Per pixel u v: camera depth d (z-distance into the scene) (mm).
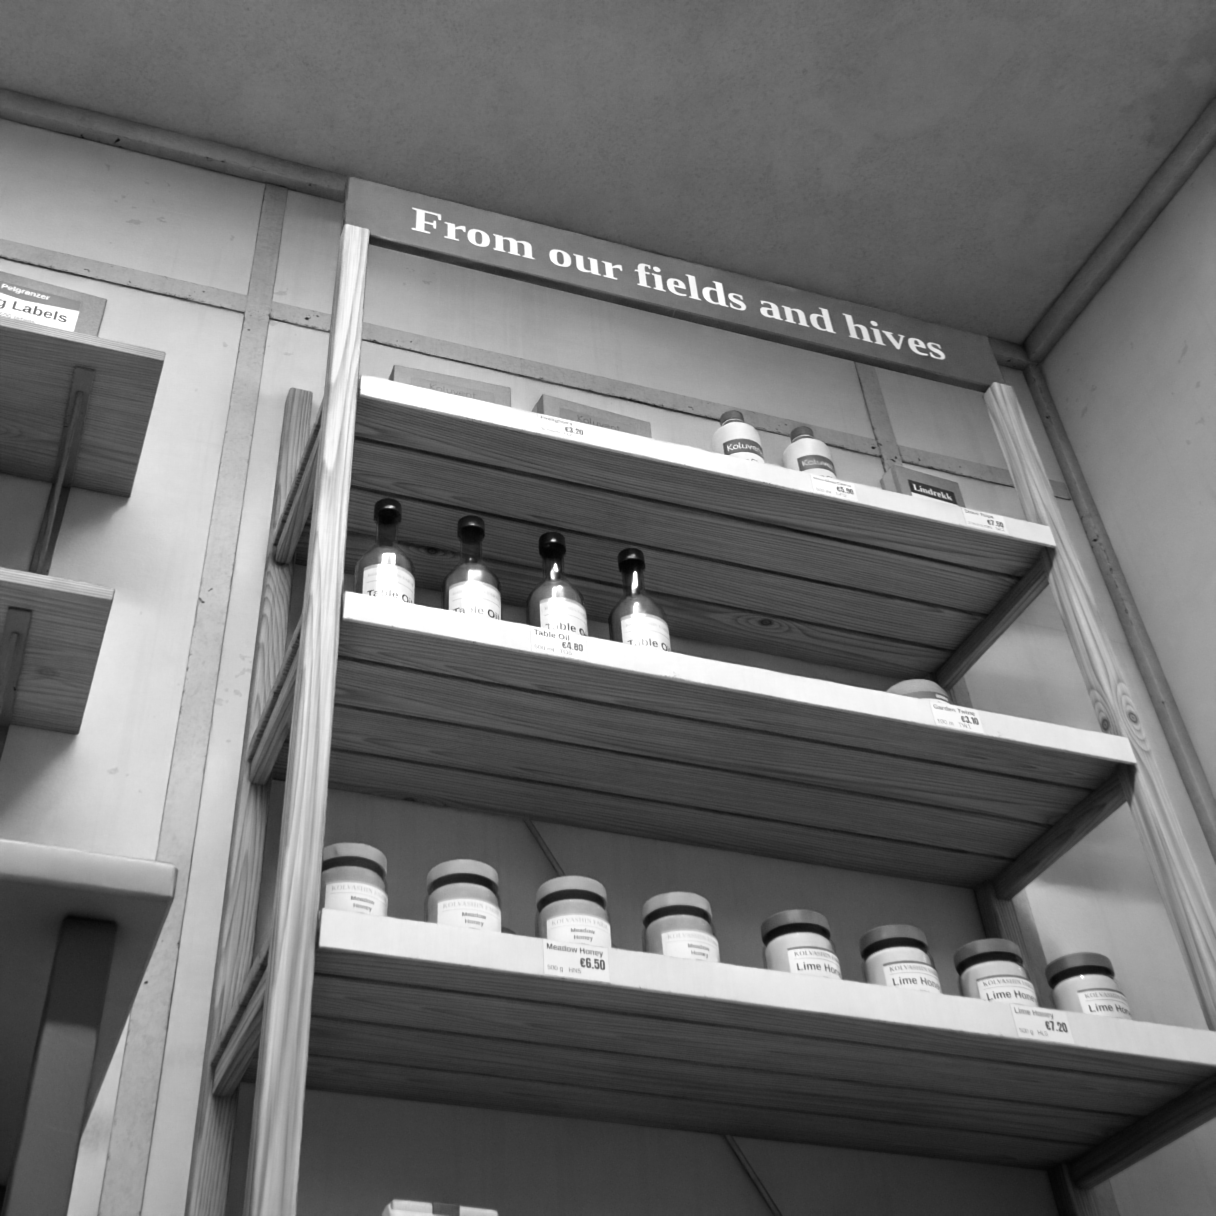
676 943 1466
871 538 1972
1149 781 1719
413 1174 1506
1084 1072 1526
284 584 1926
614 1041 1453
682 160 2596
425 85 2484
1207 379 2421
